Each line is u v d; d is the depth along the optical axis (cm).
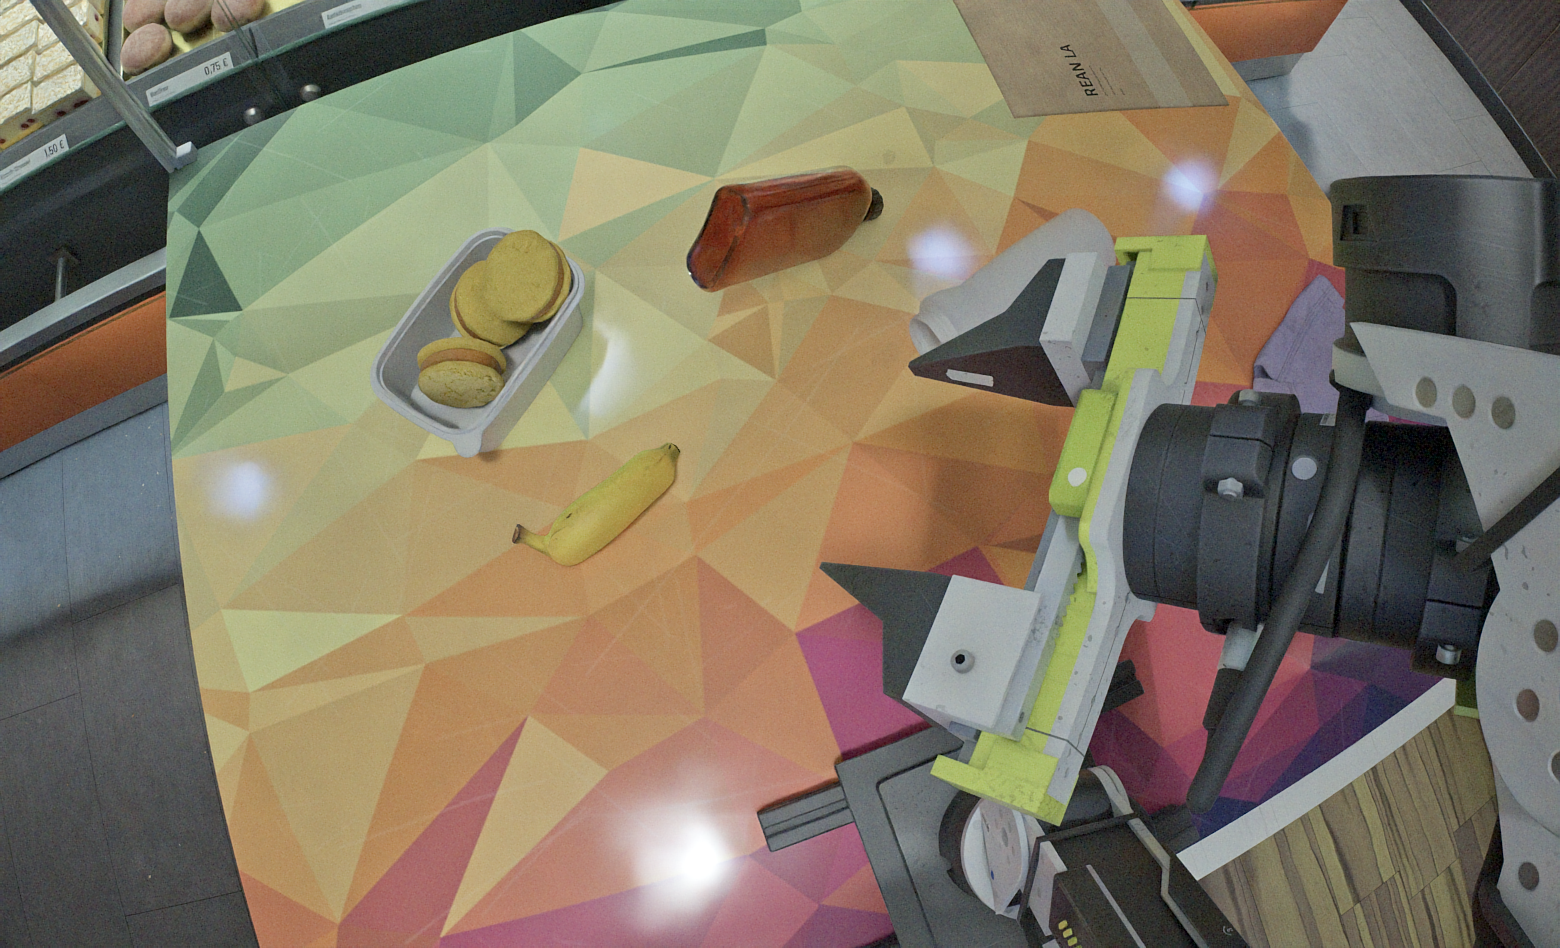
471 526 66.2
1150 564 19.6
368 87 82.4
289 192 77.7
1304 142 198.0
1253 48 186.5
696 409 69.7
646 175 77.7
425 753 60.1
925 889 52.6
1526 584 10.7
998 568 65.4
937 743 57.4
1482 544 11.6
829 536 66.2
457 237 75.4
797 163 78.3
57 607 151.7
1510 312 12.0
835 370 71.0
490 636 63.3
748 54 83.4
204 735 144.4
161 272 99.1
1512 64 192.4
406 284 73.7
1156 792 59.3
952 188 77.6
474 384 64.8
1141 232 76.5
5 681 145.3
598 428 69.1
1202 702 61.6
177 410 69.5
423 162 78.6
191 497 66.7
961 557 65.7
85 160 90.4
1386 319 14.4
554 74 82.4
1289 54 193.6
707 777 60.0
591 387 70.3
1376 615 15.6
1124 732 60.9
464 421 69.1
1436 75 214.5
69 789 138.5
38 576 153.8
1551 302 11.9
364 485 67.2
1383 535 15.1
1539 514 10.3
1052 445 68.9
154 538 157.6
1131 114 81.9
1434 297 13.2
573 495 67.1
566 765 60.1
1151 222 77.0
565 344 70.1
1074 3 87.5
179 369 70.9
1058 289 25.3
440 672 62.2
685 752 60.6
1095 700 20.1
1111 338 24.4
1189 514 18.5
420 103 81.4
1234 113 82.9
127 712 144.9
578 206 76.5
